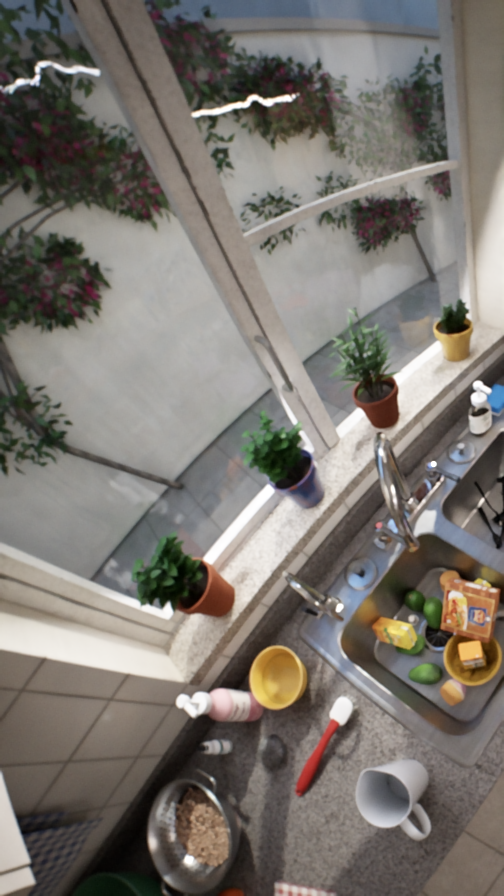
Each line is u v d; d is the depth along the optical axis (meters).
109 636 0.420
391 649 0.897
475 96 0.509
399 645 0.832
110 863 0.385
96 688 0.345
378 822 0.430
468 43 0.416
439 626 0.907
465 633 0.833
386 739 0.625
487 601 0.809
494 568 0.815
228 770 0.557
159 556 0.447
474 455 0.972
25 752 0.247
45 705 0.271
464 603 0.825
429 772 0.595
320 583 0.792
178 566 0.490
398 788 0.571
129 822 0.422
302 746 0.604
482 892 1.027
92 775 0.351
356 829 0.526
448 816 0.551
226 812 0.451
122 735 0.401
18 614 0.268
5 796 0.123
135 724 0.425
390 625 0.837
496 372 1.107
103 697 0.358
